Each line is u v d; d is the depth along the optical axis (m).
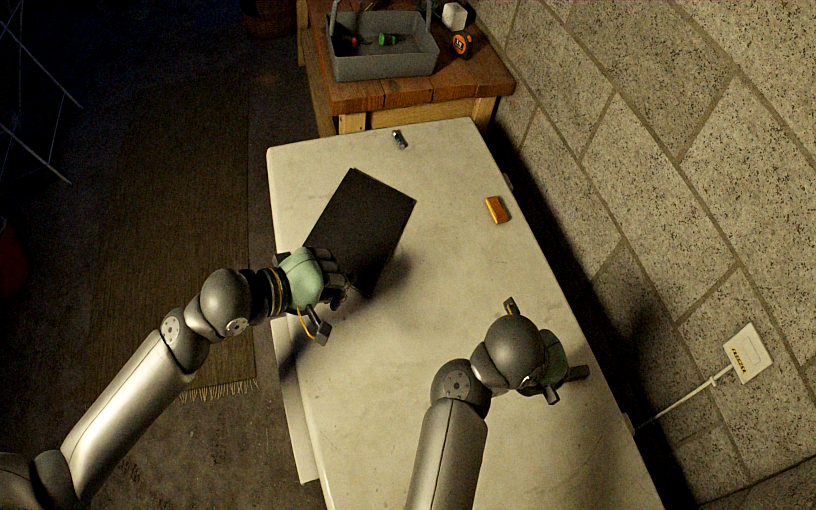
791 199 0.504
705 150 0.666
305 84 2.355
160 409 0.375
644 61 0.775
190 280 1.452
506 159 1.357
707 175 0.668
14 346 0.973
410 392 0.637
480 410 0.394
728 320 0.644
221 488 1.058
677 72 0.701
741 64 0.563
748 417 0.593
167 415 1.129
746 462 0.589
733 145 0.605
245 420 1.222
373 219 0.816
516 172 1.311
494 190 0.963
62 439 0.899
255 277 0.492
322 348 0.643
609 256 0.960
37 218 1.321
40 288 1.159
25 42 1.975
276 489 1.118
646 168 0.816
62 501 0.254
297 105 2.229
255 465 1.143
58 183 1.470
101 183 1.565
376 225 0.810
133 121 1.841
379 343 0.676
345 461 0.545
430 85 1.103
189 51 2.309
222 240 1.605
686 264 0.738
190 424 1.143
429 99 1.120
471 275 0.806
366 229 0.798
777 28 0.483
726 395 0.647
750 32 0.534
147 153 1.745
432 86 1.104
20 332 1.016
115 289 1.305
